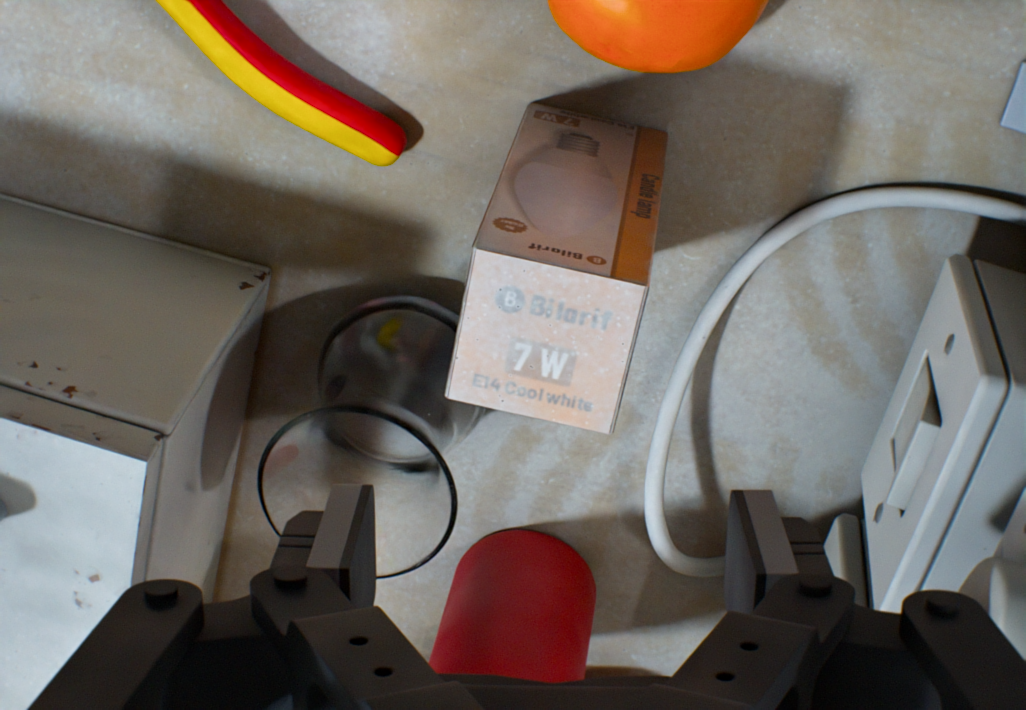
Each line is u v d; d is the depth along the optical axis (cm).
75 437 43.2
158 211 54.2
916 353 49.1
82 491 43.8
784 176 50.7
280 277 54.7
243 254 54.5
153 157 53.3
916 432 44.3
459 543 58.5
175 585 22.8
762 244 50.9
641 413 55.1
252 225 53.9
